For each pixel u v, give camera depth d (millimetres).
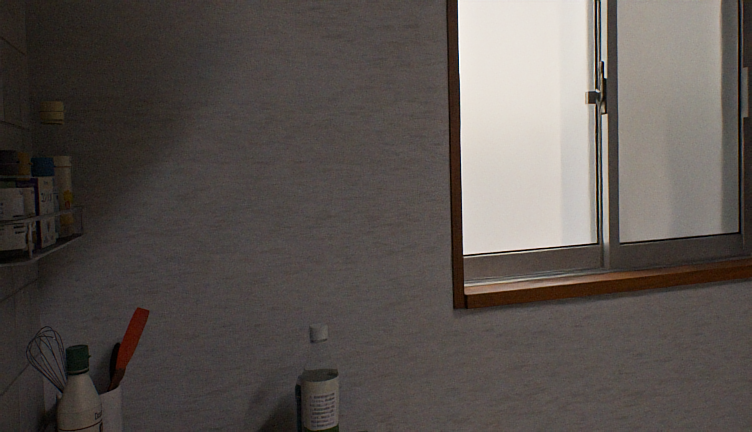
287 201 1368
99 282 1269
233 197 1336
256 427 1365
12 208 801
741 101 1805
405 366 1458
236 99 1332
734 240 1809
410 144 1444
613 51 1677
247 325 1352
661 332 1655
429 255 1466
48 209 979
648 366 1647
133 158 1279
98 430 1094
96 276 1267
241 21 1330
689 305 1678
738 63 1805
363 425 1433
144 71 1280
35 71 1226
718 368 1711
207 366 1332
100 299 1270
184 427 1323
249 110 1340
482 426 1518
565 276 1644
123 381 1287
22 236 813
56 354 1251
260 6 1340
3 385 981
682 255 1761
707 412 1705
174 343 1312
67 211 1036
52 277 1245
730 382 1723
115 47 1264
